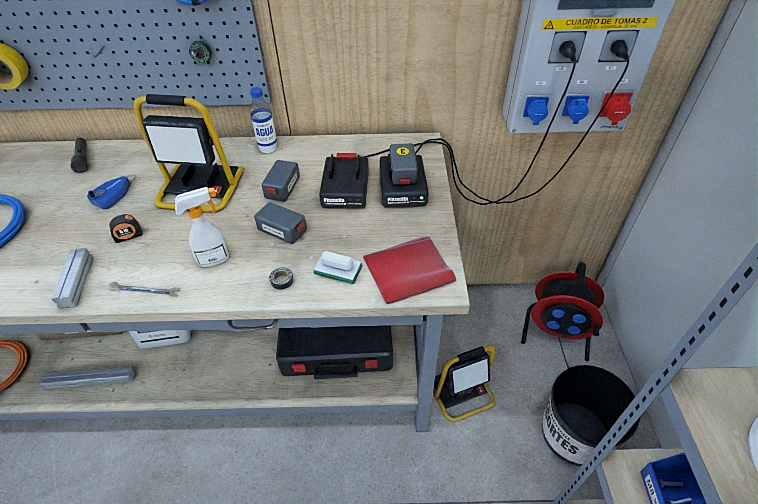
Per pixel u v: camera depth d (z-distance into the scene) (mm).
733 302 780
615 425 1186
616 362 2057
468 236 2081
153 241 1349
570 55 1316
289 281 1224
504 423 1889
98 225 1395
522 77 1418
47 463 1814
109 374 1738
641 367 1943
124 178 1488
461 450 1822
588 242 2120
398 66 1525
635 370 1990
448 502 1703
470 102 1620
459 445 1835
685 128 1632
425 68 1531
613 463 1277
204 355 1829
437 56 1503
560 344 2119
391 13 1408
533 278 2293
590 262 2216
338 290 1224
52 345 1869
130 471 1790
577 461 1738
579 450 1668
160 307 1198
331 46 1475
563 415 1902
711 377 977
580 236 2092
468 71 1541
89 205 1453
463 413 1918
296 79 1551
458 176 1736
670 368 955
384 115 1650
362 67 1525
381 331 1747
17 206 1409
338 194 1384
